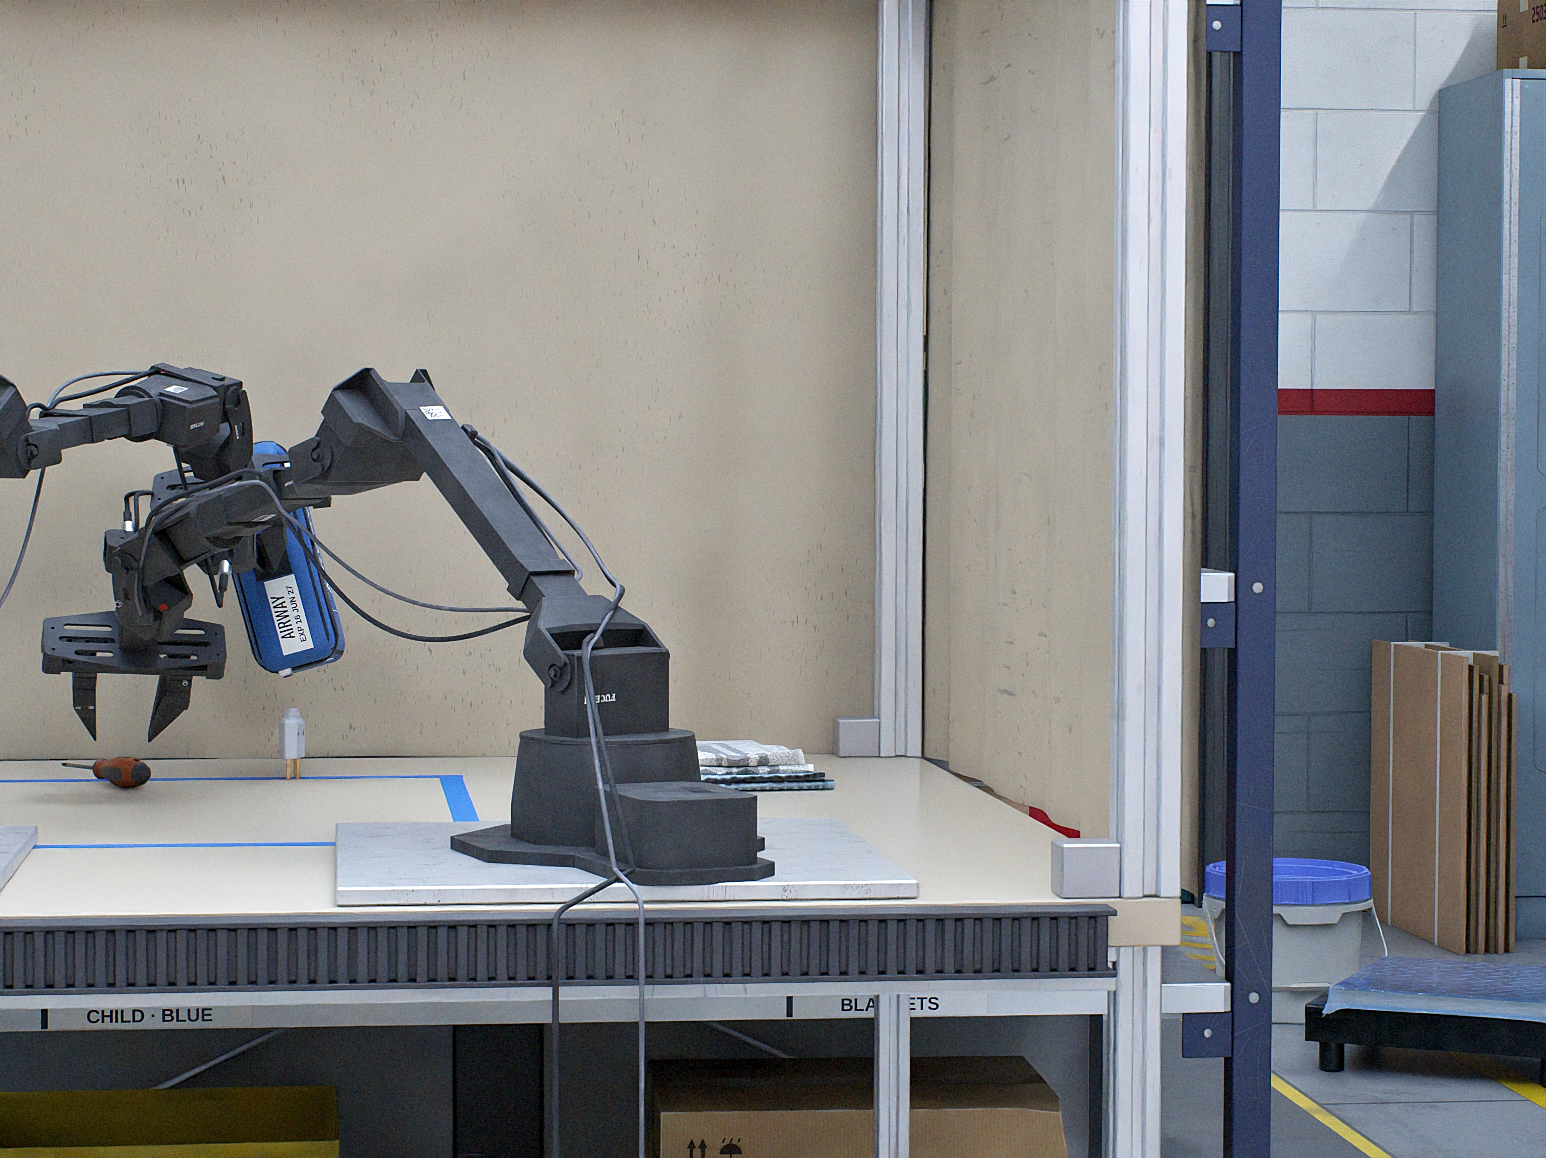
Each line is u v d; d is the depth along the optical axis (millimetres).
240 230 3216
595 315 3266
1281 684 7749
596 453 3273
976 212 3049
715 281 3275
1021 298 2842
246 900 2241
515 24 3241
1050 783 2735
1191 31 2283
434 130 3241
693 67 3263
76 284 3206
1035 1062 4059
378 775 3076
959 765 3113
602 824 2308
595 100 3256
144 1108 3708
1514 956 7125
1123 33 2264
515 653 3262
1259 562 3429
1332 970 6293
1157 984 2279
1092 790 2554
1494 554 7344
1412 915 7433
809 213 3285
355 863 2337
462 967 2181
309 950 2171
